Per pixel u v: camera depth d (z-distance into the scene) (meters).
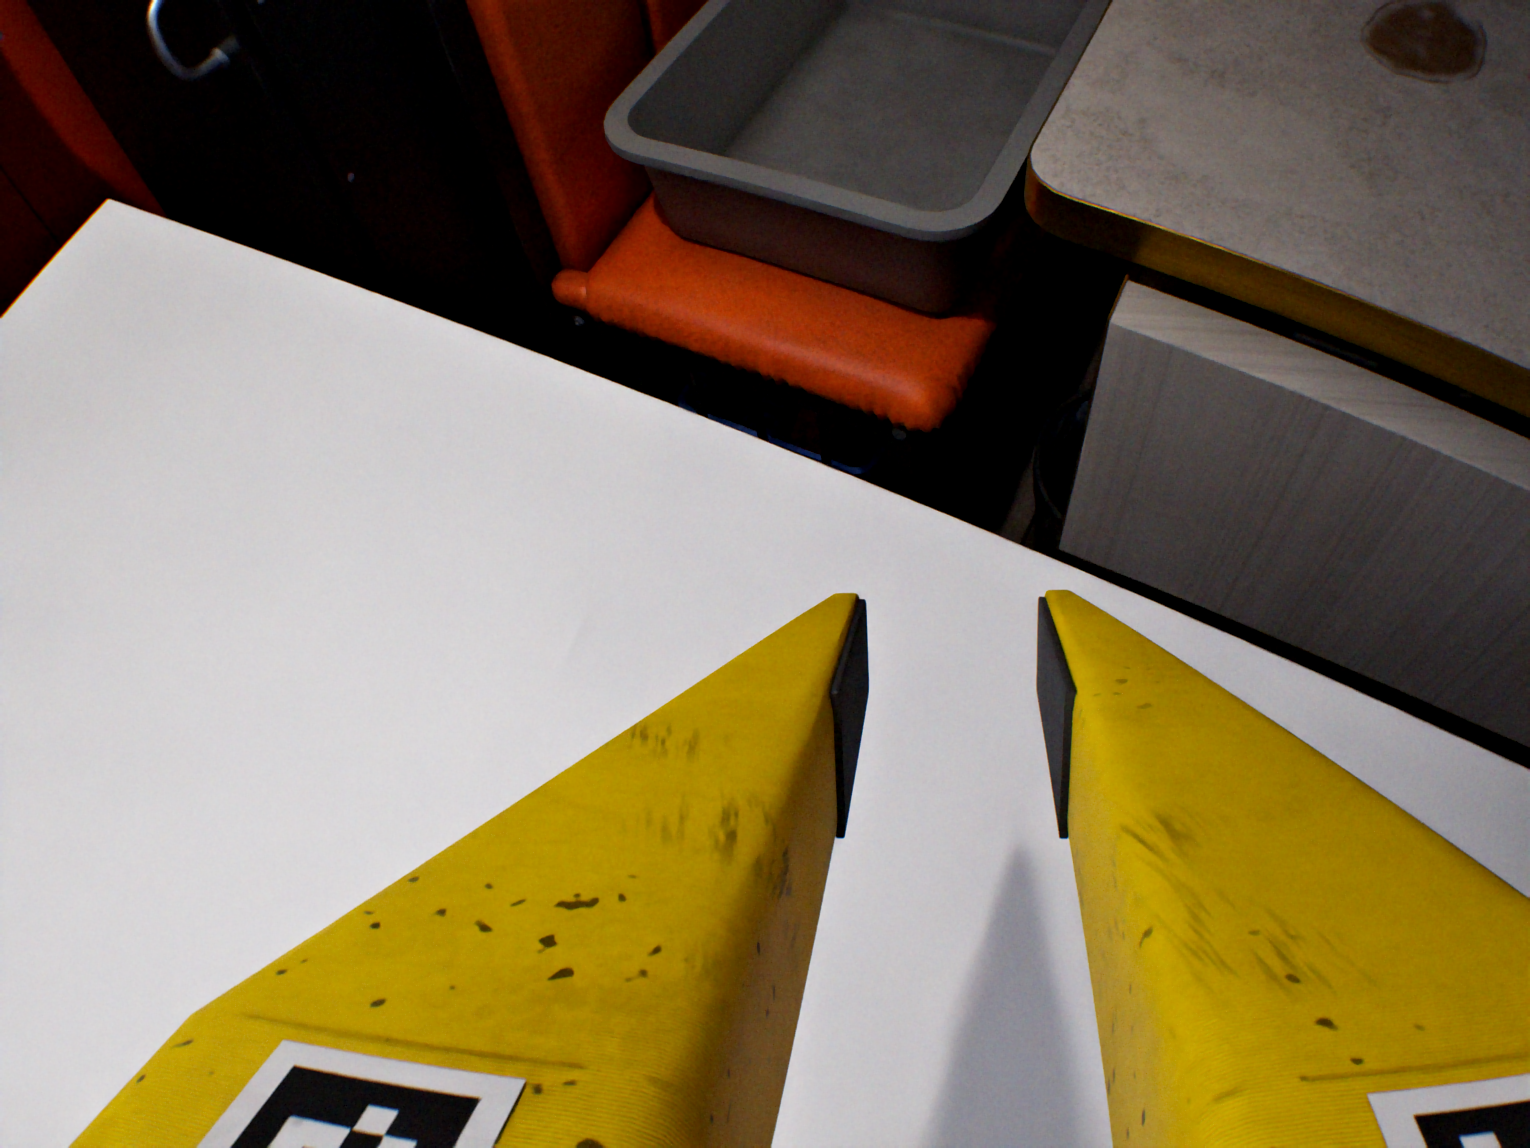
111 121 0.925
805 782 0.110
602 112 1.022
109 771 0.427
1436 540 0.665
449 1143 0.056
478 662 0.430
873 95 1.160
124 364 0.546
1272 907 0.074
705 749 0.114
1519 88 0.686
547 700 0.418
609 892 0.085
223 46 0.723
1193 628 0.398
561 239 1.093
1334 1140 0.050
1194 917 0.075
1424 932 0.068
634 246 1.108
